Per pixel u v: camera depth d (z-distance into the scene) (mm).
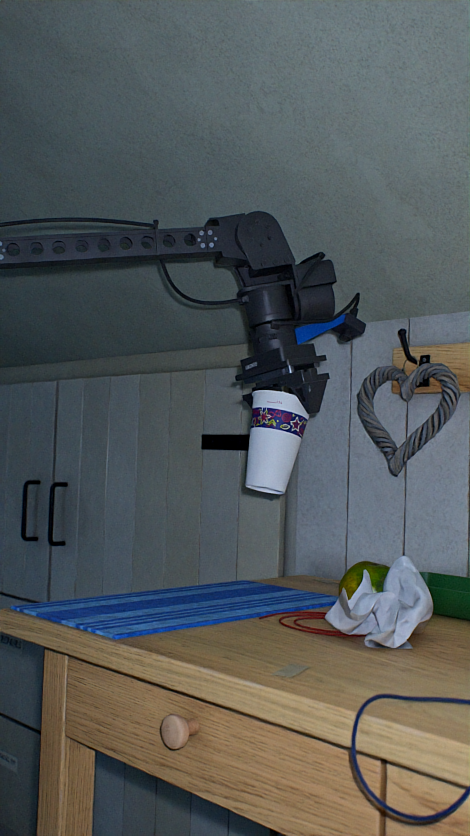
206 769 817
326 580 1333
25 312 1853
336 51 947
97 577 1804
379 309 1311
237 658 804
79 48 1111
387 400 1317
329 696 685
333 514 1380
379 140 1028
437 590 1060
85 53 1114
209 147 1165
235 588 1206
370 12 889
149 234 1066
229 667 769
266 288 1082
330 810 710
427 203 1082
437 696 696
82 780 1006
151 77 1100
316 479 1409
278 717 697
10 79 1221
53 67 1162
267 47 982
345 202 1144
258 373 1087
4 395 2118
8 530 2070
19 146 1348
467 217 1073
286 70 999
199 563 1582
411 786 657
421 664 804
